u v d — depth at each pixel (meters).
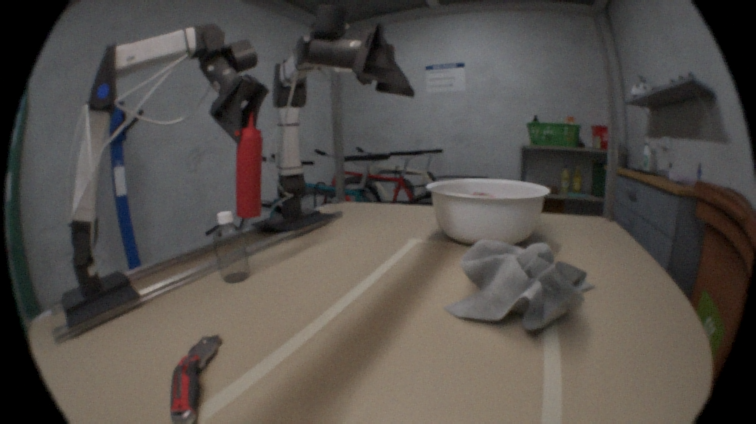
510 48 2.376
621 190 1.431
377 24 0.414
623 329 0.280
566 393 0.213
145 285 0.465
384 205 1.182
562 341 0.296
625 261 0.482
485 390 0.246
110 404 0.149
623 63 1.782
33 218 0.554
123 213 1.169
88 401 0.120
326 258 0.634
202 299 0.437
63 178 0.828
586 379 0.222
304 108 2.784
